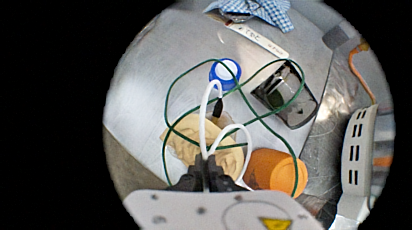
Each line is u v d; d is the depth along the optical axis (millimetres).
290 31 308
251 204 62
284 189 151
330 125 301
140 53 188
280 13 260
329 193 279
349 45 350
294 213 56
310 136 276
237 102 237
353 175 226
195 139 169
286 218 52
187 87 214
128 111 176
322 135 288
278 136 182
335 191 287
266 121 249
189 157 155
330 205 197
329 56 346
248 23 270
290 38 302
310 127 280
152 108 192
